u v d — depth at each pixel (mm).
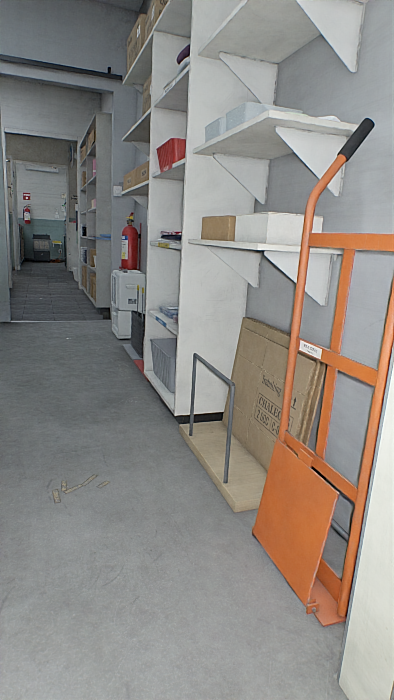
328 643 994
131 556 1227
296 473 1156
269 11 1301
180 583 1141
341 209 1361
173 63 2243
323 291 1428
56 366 2892
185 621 1029
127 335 3697
